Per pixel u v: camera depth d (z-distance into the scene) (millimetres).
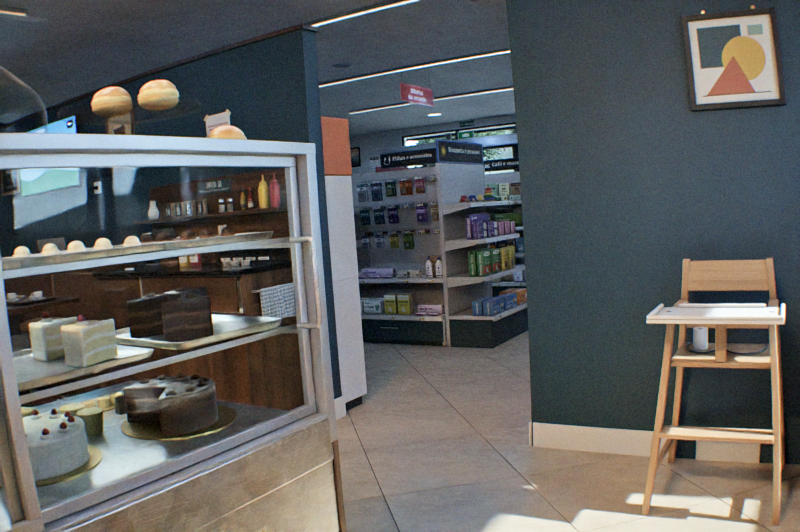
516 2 3026
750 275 2469
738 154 2598
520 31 3036
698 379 2787
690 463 2781
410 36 6136
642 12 2729
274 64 3816
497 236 5855
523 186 3124
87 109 4831
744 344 2500
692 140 2694
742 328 2665
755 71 2505
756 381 2651
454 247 5647
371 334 6140
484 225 5677
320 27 5598
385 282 6175
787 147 2484
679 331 2669
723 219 2664
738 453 2703
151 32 5163
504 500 2641
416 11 5321
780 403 2499
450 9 5313
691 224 2739
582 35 2886
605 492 2608
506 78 8548
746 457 2685
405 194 6093
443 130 12969
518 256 7793
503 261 5904
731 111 2590
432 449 3310
